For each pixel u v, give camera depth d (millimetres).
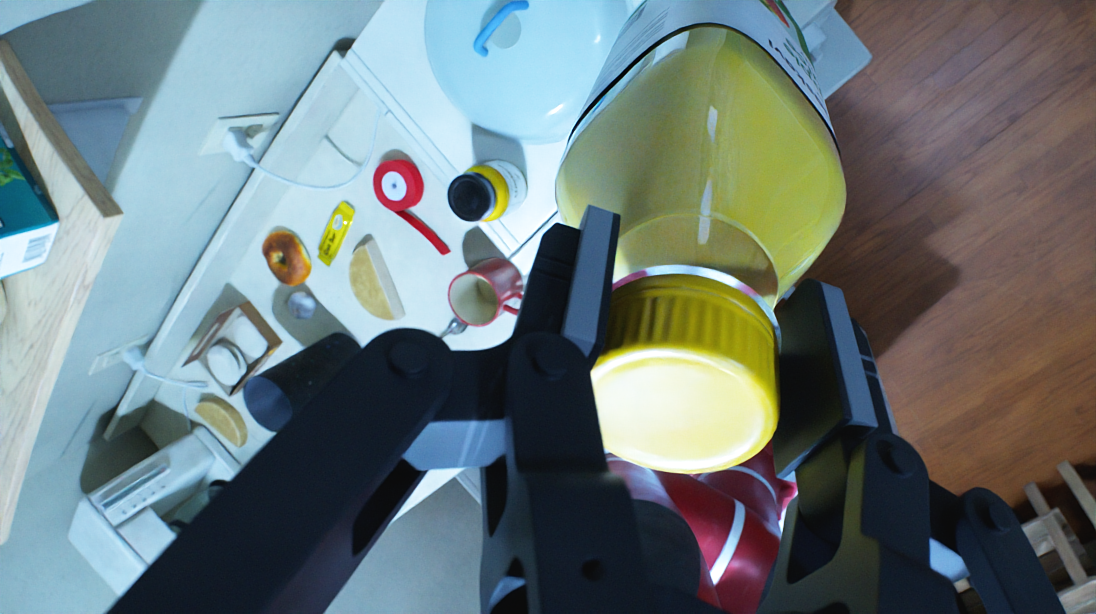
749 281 137
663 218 130
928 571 74
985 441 1685
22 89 403
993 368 1611
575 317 92
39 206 415
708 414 111
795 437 109
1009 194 1454
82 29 478
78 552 1171
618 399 112
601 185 148
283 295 1092
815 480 102
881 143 1508
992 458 1695
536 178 659
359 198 970
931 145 1473
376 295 990
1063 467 1617
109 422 1325
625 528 65
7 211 391
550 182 656
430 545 1899
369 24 653
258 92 776
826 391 104
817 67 766
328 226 984
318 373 966
